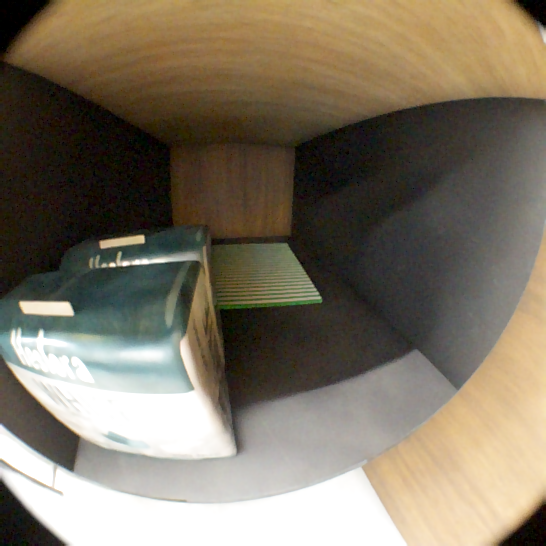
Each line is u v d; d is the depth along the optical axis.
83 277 0.080
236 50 0.118
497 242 0.130
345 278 0.456
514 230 0.107
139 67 0.103
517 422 0.066
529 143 0.061
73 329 0.050
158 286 0.081
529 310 0.098
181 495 0.074
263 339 0.280
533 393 0.063
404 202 0.264
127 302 0.067
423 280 0.244
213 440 0.092
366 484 0.311
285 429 0.155
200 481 0.092
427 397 0.169
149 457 0.099
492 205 0.129
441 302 0.212
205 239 0.170
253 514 0.238
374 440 0.135
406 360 0.232
